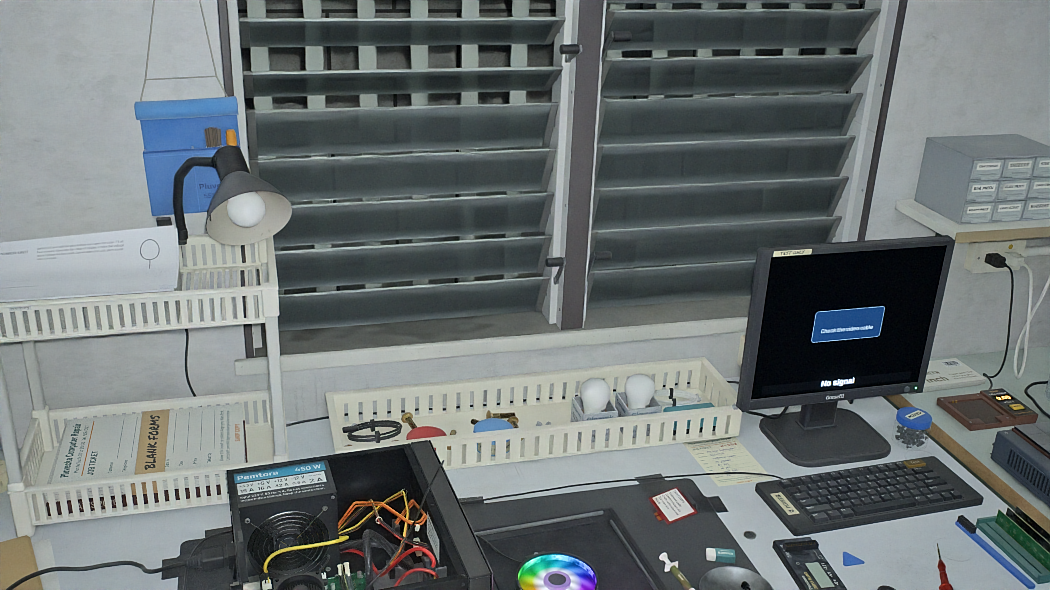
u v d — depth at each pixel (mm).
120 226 1681
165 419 1744
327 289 1962
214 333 1796
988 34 1961
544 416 1933
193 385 1825
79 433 1695
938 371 2143
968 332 2244
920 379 1894
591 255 1925
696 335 2048
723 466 1813
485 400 1994
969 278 2185
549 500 1695
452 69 1740
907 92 1965
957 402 2029
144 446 1665
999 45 1977
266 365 1831
